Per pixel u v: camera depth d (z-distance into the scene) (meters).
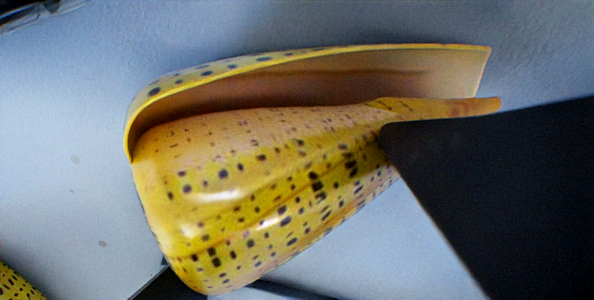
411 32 0.087
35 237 0.166
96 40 0.101
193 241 0.073
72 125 0.122
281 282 0.157
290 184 0.073
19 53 0.108
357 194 0.079
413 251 0.132
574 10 0.079
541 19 0.081
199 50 0.098
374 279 0.145
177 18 0.094
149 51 0.101
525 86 0.090
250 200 0.072
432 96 0.089
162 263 0.154
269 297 0.155
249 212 0.072
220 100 0.100
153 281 0.104
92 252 0.166
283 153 0.073
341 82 0.092
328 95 0.096
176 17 0.094
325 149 0.074
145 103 0.069
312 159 0.073
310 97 0.098
